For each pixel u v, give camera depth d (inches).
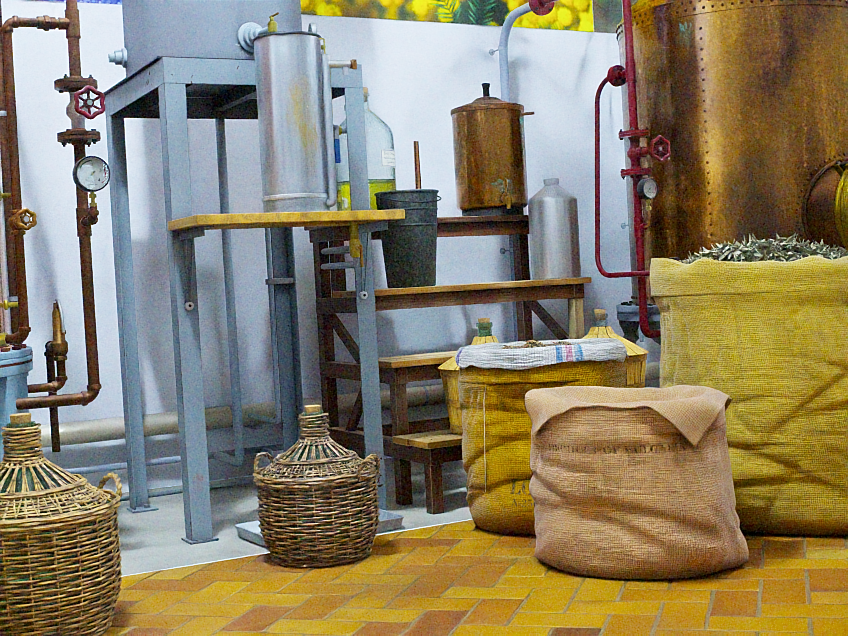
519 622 107.51
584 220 233.50
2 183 178.22
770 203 181.25
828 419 131.19
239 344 200.17
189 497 148.67
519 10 211.92
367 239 158.30
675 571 117.61
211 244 197.88
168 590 126.13
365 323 160.14
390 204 176.73
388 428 193.04
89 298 135.97
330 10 207.81
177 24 154.66
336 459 134.04
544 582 121.01
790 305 133.48
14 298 178.43
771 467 133.39
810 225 180.67
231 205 199.52
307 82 145.86
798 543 130.95
